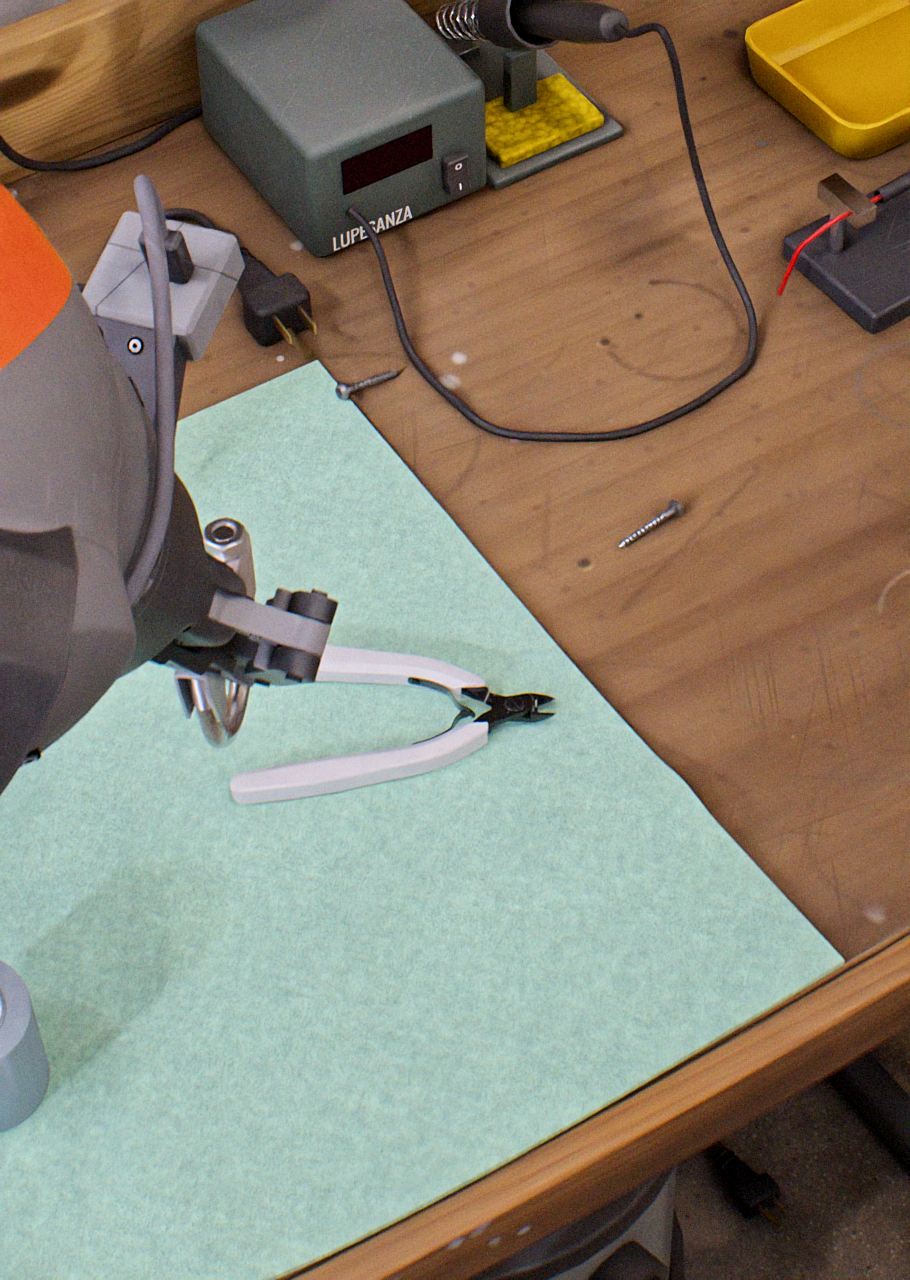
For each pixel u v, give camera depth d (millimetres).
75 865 1149
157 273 739
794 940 1129
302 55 1425
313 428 1335
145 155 1480
